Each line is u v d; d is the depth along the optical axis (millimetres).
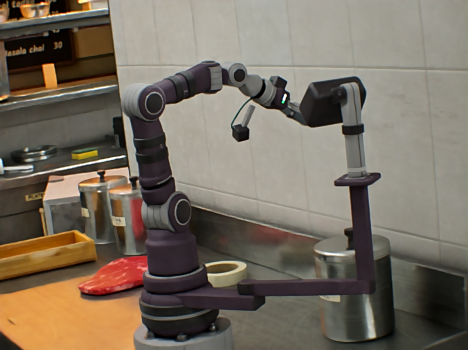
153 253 1624
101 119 4603
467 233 1619
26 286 2220
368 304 1628
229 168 2278
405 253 1775
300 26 1924
